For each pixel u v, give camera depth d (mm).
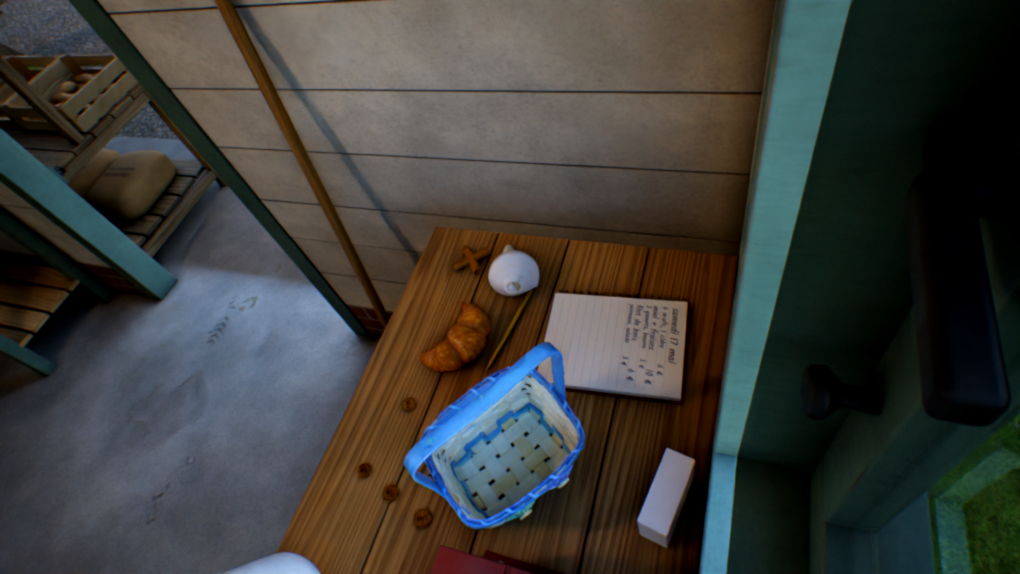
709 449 754
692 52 839
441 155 1185
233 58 1128
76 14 4801
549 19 862
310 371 2076
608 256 980
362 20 964
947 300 152
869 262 258
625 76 905
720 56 832
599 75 917
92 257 2293
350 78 1081
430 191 1295
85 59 2433
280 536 1729
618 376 828
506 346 913
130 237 2556
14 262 2550
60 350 2408
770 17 766
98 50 4248
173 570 1734
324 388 2019
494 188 1222
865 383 340
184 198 2692
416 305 1002
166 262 2612
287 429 1949
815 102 203
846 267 265
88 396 2222
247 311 2321
